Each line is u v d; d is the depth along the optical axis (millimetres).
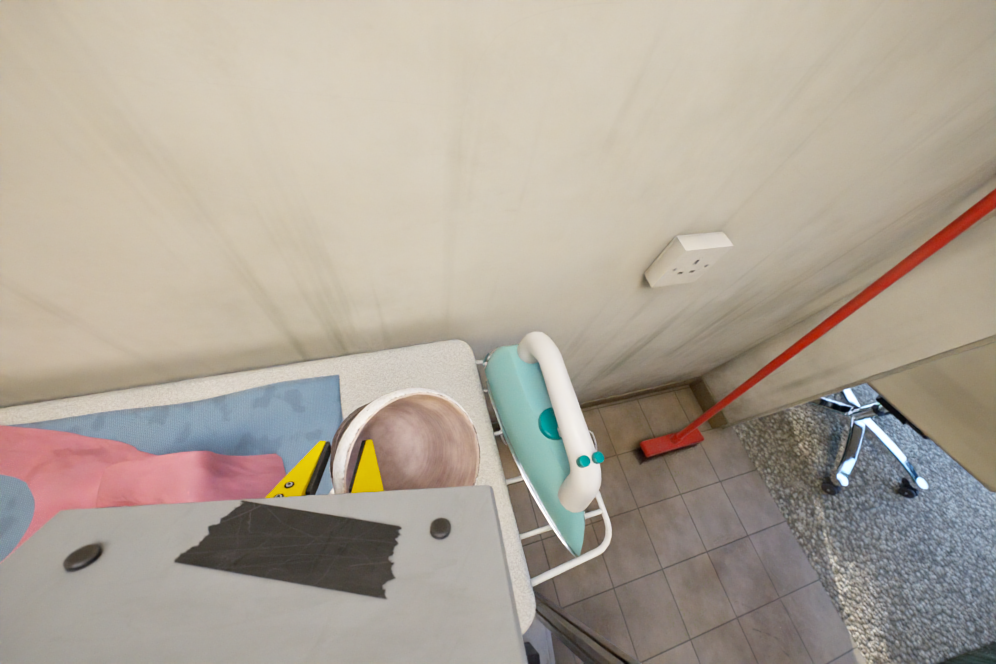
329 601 80
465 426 192
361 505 105
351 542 93
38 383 419
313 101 232
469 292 481
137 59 193
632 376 1193
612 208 403
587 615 1107
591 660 628
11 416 393
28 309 321
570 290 549
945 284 810
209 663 68
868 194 521
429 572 89
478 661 73
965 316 788
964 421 1062
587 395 1281
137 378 462
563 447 419
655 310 714
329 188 290
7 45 176
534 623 953
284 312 418
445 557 93
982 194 621
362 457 157
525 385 451
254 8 187
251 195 279
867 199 533
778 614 1195
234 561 86
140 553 86
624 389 1357
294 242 330
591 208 393
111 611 74
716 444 1474
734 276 663
